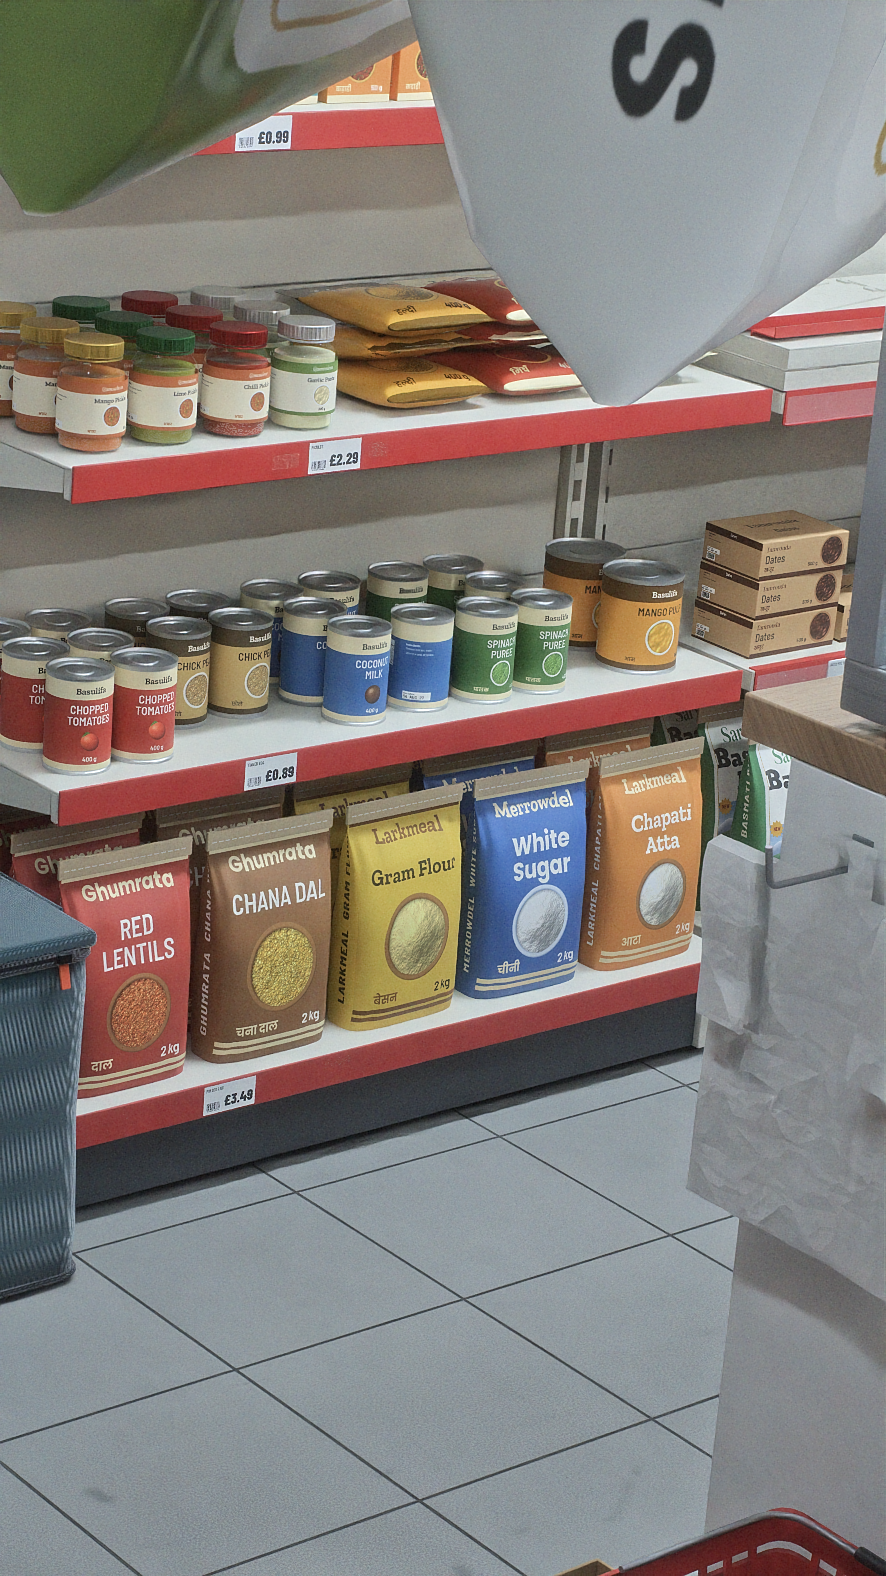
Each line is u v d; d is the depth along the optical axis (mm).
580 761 4195
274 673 4079
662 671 4250
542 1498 3370
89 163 545
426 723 3998
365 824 4005
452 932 4099
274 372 3786
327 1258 3816
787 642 4401
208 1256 3799
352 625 3970
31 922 3600
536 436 3955
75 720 3716
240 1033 3931
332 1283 3761
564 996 4202
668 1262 3868
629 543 4574
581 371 450
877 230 482
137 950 3810
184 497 4094
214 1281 3745
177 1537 3255
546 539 4480
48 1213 3664
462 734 4021
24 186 546
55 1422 3438
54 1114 3632
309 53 579
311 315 3814
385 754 3955
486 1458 3434
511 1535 3302
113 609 3959
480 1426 3493
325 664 3975
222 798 3984
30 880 3829
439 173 4189
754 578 4338
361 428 3829
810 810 2797
